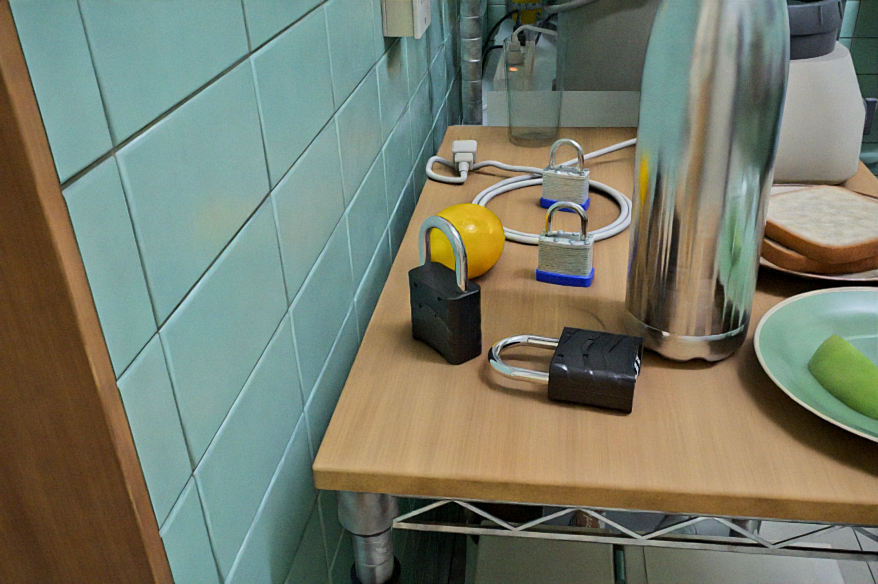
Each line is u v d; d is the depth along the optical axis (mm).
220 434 416
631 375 472
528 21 1716
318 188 574
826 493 421
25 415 313
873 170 1932
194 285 384
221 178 407
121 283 315
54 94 269
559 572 758
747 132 444
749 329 560
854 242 591
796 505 422
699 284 489
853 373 470
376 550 497
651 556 768
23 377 304
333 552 647
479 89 1010
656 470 440
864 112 740
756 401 490
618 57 1008
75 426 313
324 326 601
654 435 466
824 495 420
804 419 473
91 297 295
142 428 335
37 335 293
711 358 516
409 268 657
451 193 792
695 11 426
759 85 433
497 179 819
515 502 453
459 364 534
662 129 459
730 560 760
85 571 355
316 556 599
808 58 729
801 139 734
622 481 434
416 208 763
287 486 526
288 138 506
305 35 534
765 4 421
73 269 283
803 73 719
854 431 429
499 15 1867
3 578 364
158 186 342
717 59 427
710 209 465
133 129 321
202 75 381
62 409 309
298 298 537
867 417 460
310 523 581
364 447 466
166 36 345
